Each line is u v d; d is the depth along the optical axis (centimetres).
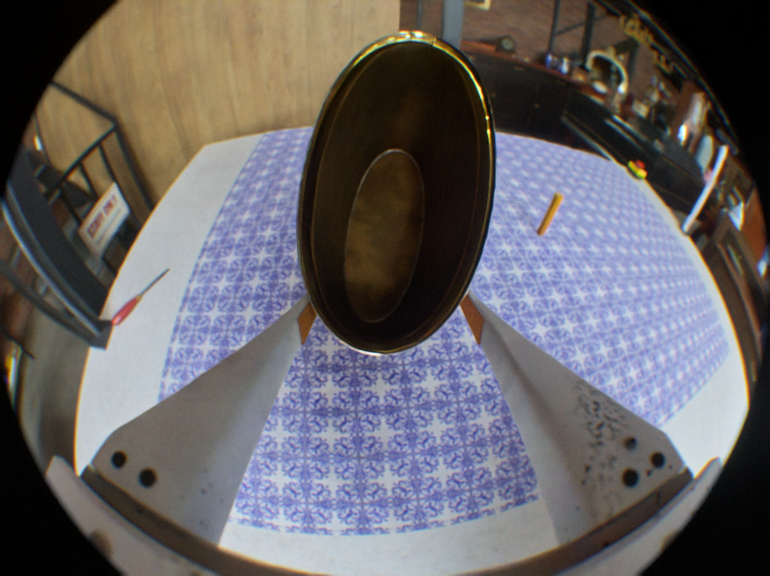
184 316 37.0
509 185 60.8
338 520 22.6
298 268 43.2
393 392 32.2
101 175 82.5
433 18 213.4
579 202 60.1
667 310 39.6
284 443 27.7
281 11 53.4
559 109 252.0
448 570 18.3
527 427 5.7
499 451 27.4
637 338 35.9
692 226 224.7
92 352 30.5
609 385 31.3
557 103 245.6
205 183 60.0
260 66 69.5
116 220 73.5
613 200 64.4
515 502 23.2
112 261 132.8
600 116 119.0
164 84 62.5
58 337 97.8
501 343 8.1
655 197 75.4
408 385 32.8
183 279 41.4
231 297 39.5
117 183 70.8
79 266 45.3
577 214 56.5
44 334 94.7
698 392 26.3
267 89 77.5
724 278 62.3
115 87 51.5
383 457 27.4
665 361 32.4
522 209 55.2
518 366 6.9
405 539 21.3
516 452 27.2
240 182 58.9
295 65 71.9
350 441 28.5
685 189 93.0
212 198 55.6
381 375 33.5
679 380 29.3
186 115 77.1
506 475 25.5
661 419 25.7
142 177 93.1
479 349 35.8
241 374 6.5
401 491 25.0
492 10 193.5
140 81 56.1
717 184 247.4
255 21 54.3
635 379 31.3
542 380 6.1
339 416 30.2
